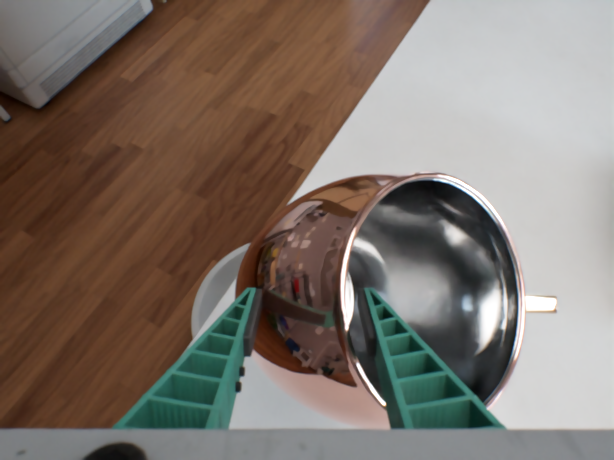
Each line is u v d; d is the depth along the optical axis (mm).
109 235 1489
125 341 1306
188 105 1758
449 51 501
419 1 1968
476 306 194
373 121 459
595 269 364
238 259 1246
